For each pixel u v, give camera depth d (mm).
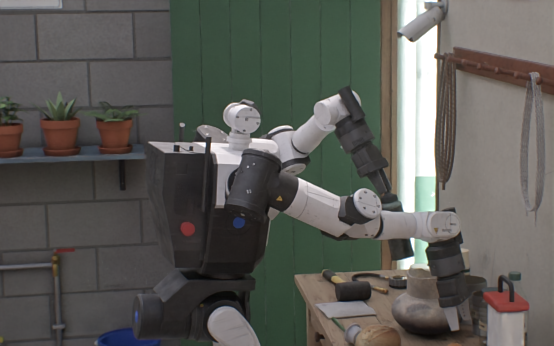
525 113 2842
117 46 4880
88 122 4918
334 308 3318
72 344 5071
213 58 4680
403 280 3526
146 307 2734
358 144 2932
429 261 2827
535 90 2762
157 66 4916
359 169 2919
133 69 4905
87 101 4903
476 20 3397
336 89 4696
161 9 4878
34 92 4868
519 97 3042
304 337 4877
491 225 3324
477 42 3394
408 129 4798
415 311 3021
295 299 4849
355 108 2927
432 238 2814
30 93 4867
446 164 3504
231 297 2812
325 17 4647
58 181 4943
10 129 4605
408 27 3686
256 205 2527
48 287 5012
